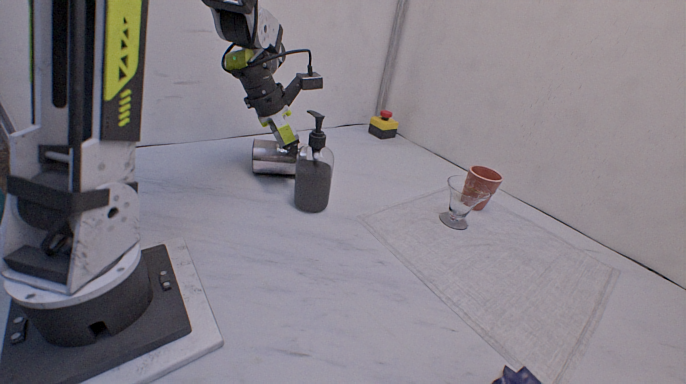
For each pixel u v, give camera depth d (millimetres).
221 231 465
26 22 460
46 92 235
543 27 611
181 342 301
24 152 229
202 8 585
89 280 256
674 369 384
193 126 691
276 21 478
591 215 620
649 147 527
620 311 457
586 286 492
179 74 619
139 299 295
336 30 783
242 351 315
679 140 495
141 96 258
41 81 230
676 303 494
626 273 543
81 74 195
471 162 814
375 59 915
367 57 897
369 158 792
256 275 403
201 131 708
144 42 249
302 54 764
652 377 368
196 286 360
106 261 260
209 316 330
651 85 509
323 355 326
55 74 242
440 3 775
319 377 306
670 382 367
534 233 606
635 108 531
